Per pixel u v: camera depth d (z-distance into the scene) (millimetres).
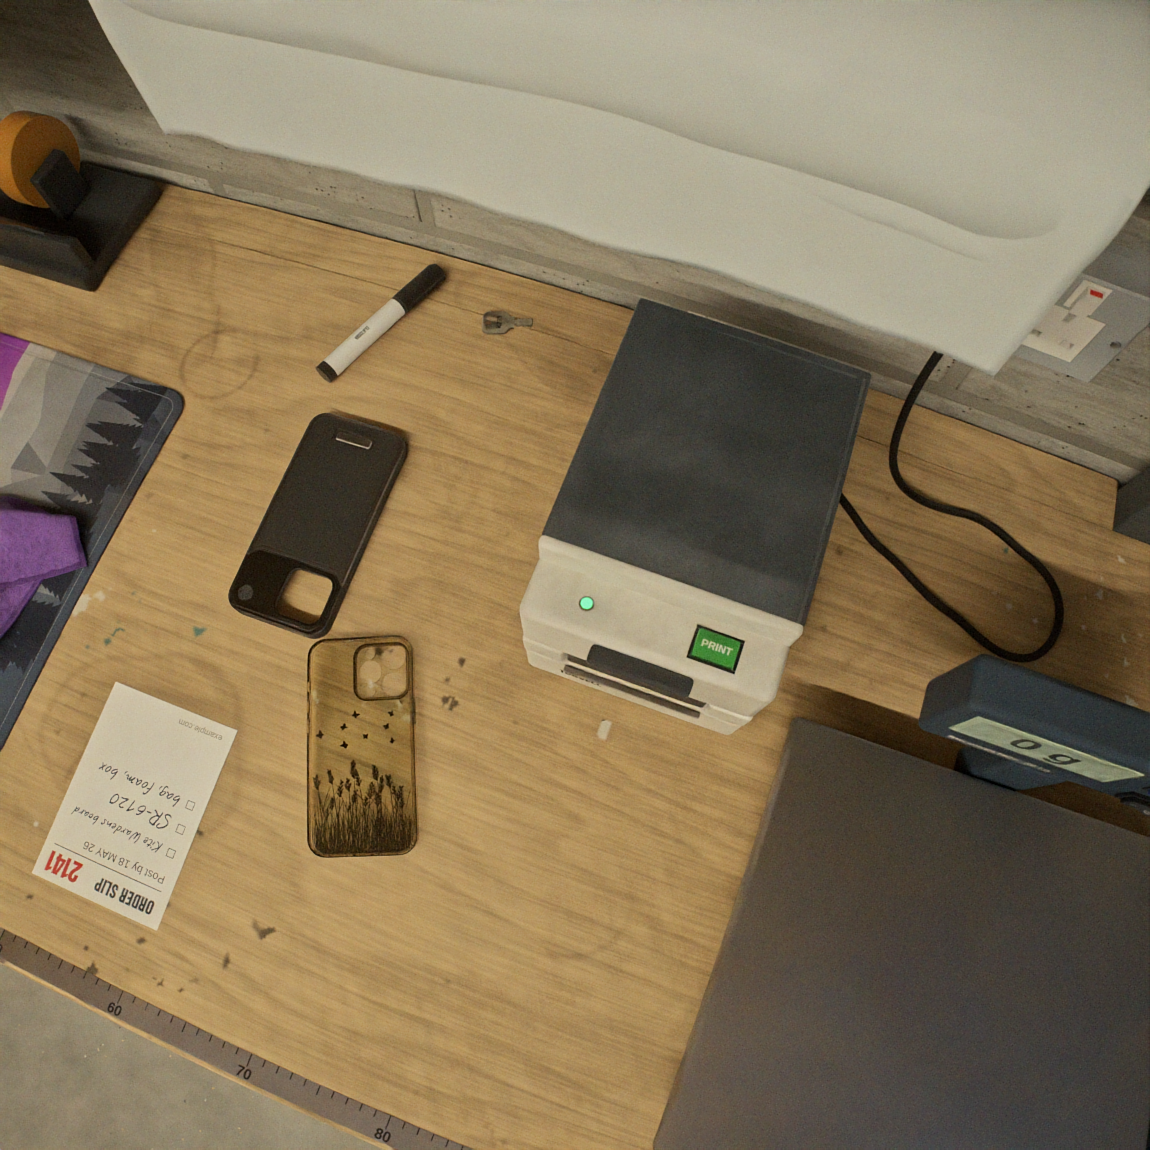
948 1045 465
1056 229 250
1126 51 218
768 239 309
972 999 474
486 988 522
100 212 703
